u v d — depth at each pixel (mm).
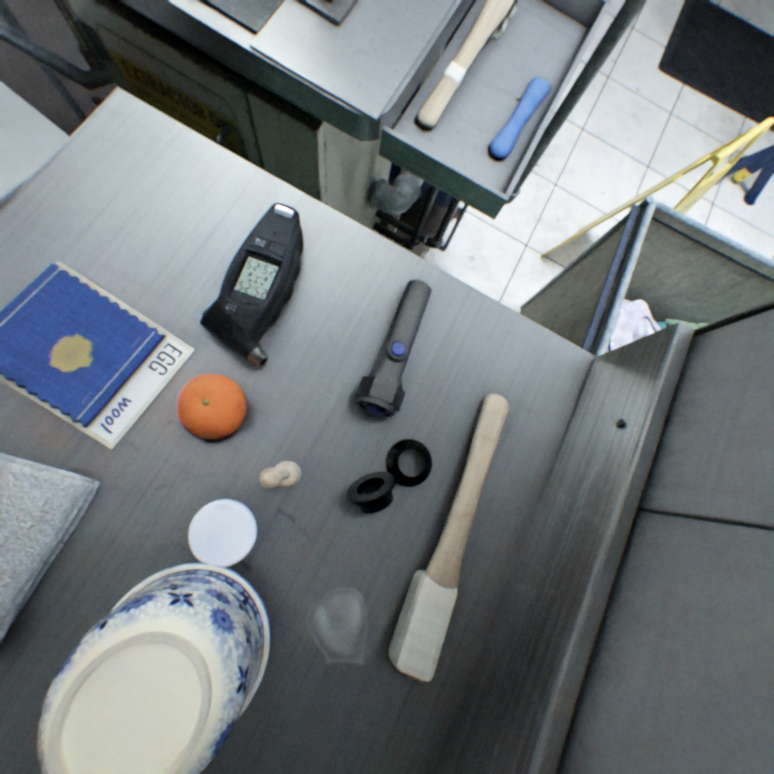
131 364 314
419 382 357
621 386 321
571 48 502
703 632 191
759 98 1809
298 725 290
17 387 305
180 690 197
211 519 287
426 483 340
